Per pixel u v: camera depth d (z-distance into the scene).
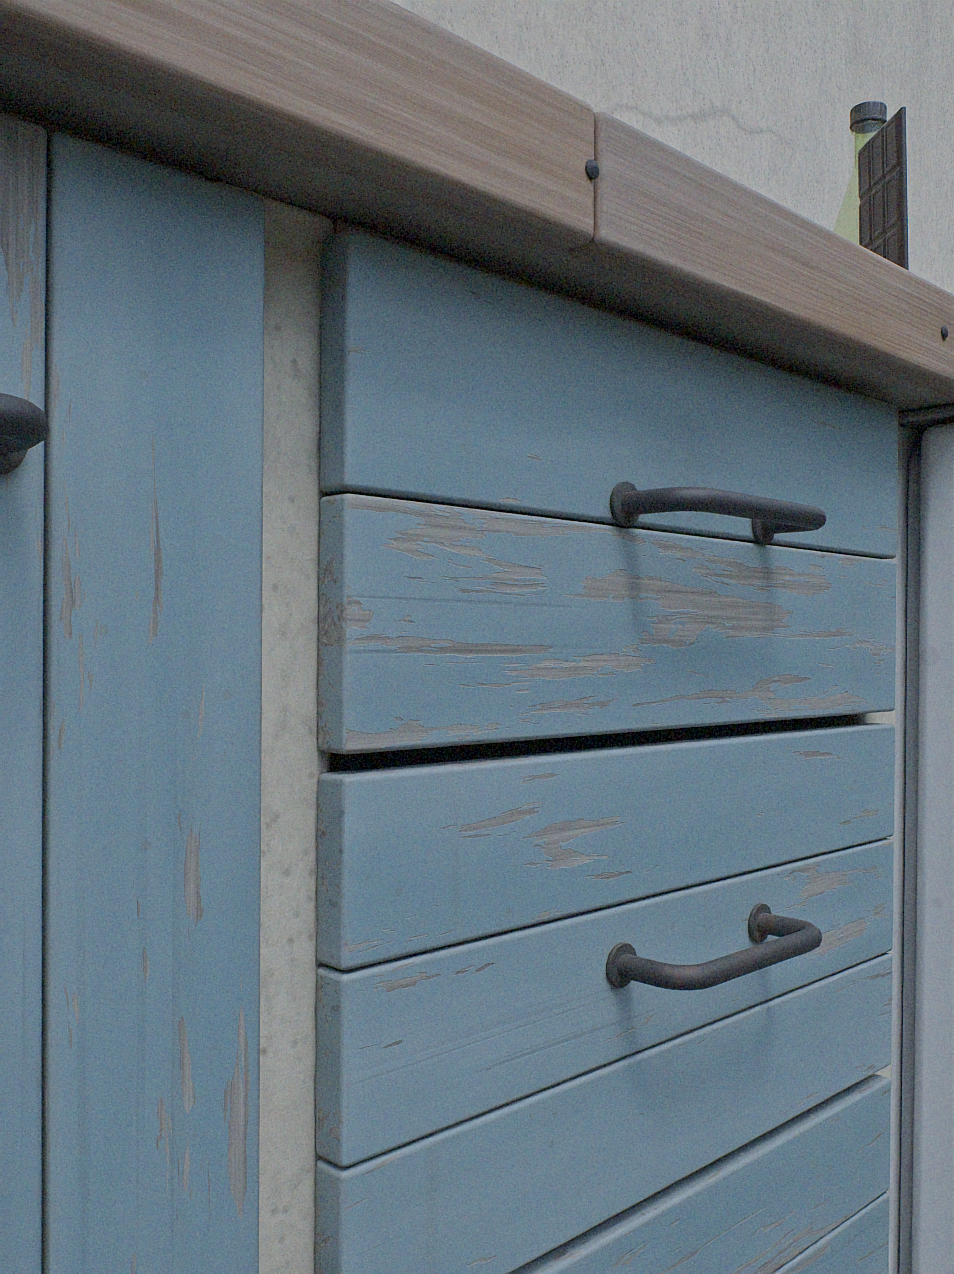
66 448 0.360
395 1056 0.458
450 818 0.478
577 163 0.472
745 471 0.633
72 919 0.363
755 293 0.567
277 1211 0.444
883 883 0.753
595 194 0.485
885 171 0.864
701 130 1.673
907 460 0.839
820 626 0.692
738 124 1.741
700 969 0.535
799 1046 0.680
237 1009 0.406
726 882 0.624
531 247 0.497
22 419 0.306
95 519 0.367
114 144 0.396
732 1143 0.630
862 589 0.729
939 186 2.240
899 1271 0.839
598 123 0.484
